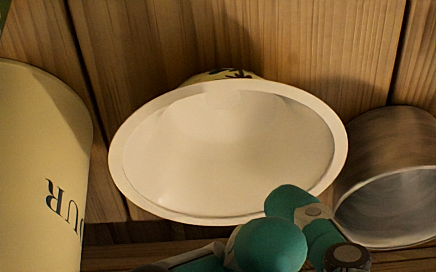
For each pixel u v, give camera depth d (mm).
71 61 350
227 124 389
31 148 319
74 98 366
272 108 375
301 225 261
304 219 260
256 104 376
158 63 355
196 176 386
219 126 389
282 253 193
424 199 422
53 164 326
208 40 344
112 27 333
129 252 530
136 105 381
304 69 364
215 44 346
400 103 390
